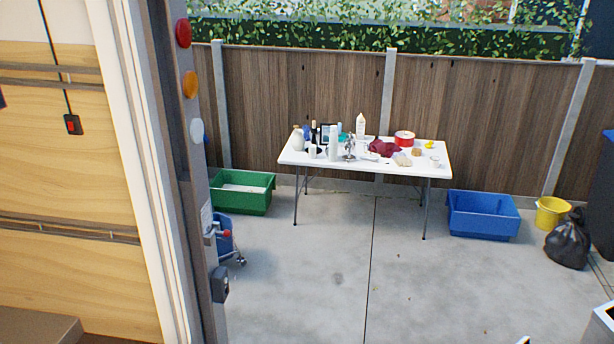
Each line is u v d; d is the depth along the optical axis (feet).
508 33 16.860
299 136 12.828
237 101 14.707
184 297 5.491
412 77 13.317
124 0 3.717
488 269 12.100
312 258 12.422
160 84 4.074
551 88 12.777
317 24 18.094
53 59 4.365
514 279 11.758
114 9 3.810
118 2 3.782
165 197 4.754
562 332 10.197
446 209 14.735
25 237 5.718
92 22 3.912
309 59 13.591
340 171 15.349
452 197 14.020
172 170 4.532
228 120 15.120
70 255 5.739
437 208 14.783
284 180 15.896
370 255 12.569
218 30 18.337
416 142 13.712
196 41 19.339
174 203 4.744
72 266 5.839
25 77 4.524
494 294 11.256
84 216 5.350
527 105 13.139
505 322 10.441
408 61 13.106
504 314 10.663
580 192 14.204
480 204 13.958
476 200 13.924
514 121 13.441
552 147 13.634
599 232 12.716
